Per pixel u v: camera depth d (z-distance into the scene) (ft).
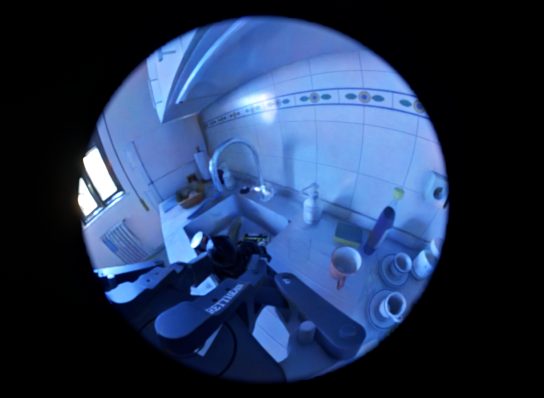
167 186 2.915
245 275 0.227
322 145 1.256
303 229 1.503
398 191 0.645
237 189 2.586
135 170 3.573
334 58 0.614
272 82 1.170
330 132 1.110
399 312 0.402
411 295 0.507
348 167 1.167
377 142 0.821
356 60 0.510
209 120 2.622
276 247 1.372
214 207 2.253
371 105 0.680
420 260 0.576
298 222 1.609
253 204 2.197
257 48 0.567
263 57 0.733
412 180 0.695
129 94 2.217
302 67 0.854
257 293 0.215
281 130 1.521
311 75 0.862
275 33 0.389
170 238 1.730
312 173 1.554
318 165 1.430
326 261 1.113
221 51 0.480
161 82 0.927
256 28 0.327
